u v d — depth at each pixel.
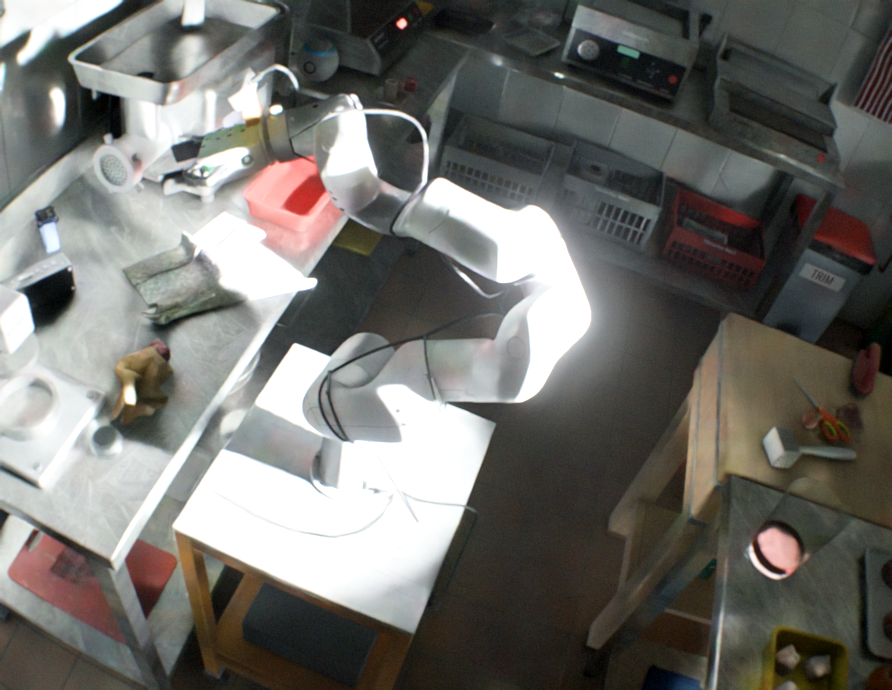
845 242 2.789
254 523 1.210
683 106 2.454
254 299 1.399
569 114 3.134
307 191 1.658
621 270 2.874
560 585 2.130
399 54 2.213
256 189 1.575
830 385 1.620
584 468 2.450
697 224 3.039
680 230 2.836
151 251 1.431
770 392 1.556
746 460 1.404
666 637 2.069
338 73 2.093
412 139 3.138
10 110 1.230
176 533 1.182
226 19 1.513
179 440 1.151
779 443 1.385
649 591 1.726
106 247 1.413
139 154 1.297
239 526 1.200
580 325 1.000
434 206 0.943
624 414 2.655
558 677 1.927
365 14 2.151
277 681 1.572
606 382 2.747
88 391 1.137
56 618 1.499
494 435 2.469
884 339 3.109
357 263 2.552
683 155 3.106
